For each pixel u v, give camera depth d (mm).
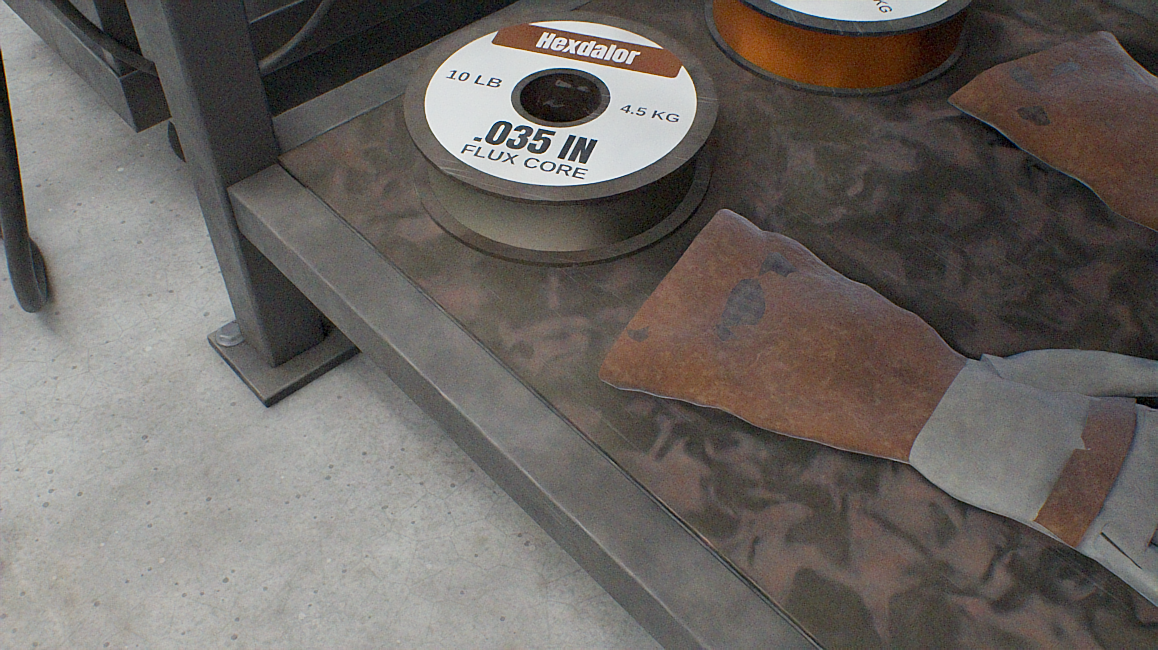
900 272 719
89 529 838
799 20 810
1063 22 902
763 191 772
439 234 747
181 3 688
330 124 831
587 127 731
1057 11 913
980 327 687
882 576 576
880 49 818
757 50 852
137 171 1108
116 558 821
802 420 618
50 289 1003
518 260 726
